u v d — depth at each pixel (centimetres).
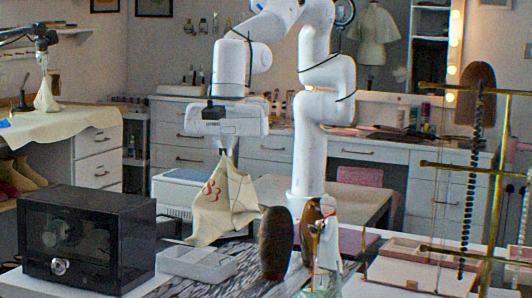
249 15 477.4
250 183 178.9
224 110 173.4
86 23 488.1
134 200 153.3
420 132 401.3
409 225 401.9
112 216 144.1
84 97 497.5
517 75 394.1
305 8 200.6
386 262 159.7
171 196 195.9
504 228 411.7
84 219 148.0
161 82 523.5
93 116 396.5
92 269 149.4
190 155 472.8
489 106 370.9
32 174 398.6
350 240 178.4
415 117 423.5
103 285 150.2
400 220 449.1
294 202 219.9
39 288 154.5
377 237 180.4
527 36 386.8
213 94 178.0
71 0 471.4
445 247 164.3
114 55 520.6
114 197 155.8
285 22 187.1
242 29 190.0
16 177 390.2
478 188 376.9
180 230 188.1
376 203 217.6
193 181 193.7
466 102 373.2
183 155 475.6
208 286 153.4
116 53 522.4
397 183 443.0
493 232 113.5
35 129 357.9
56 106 404.1
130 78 536.7
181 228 188.2
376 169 410.0
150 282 156.9
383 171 446.4
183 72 512.4
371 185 402.7
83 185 405.1
